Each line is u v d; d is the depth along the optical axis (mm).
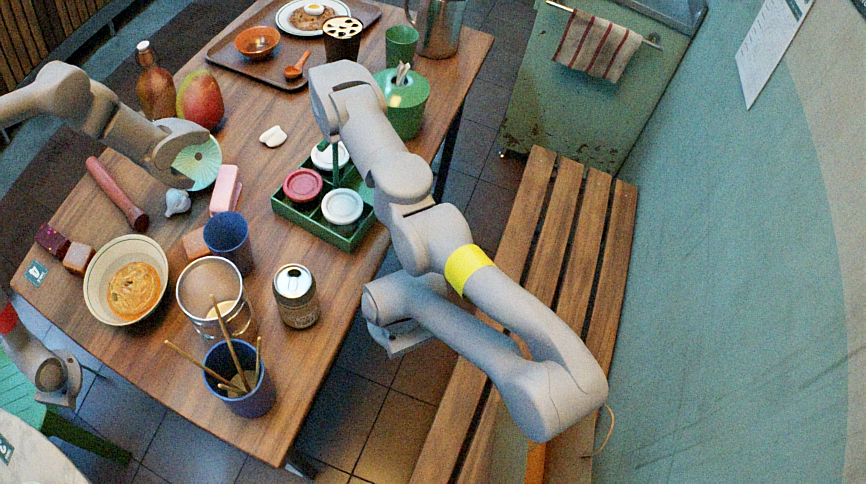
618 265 1297
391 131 612
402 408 1462
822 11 540
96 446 1059
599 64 1447
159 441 1277
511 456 839
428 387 1509
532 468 977
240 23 1188
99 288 726
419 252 525
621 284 1265
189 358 560
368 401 1461
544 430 381
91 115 541
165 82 932
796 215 555
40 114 457
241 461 1296
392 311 689
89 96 529
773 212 626
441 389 1510
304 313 736
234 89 1074
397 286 695
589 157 1846
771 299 561
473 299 465
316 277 844
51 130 1887
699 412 639
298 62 1130
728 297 695
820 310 436
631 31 1326
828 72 518
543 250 1295
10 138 1832
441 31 1134
